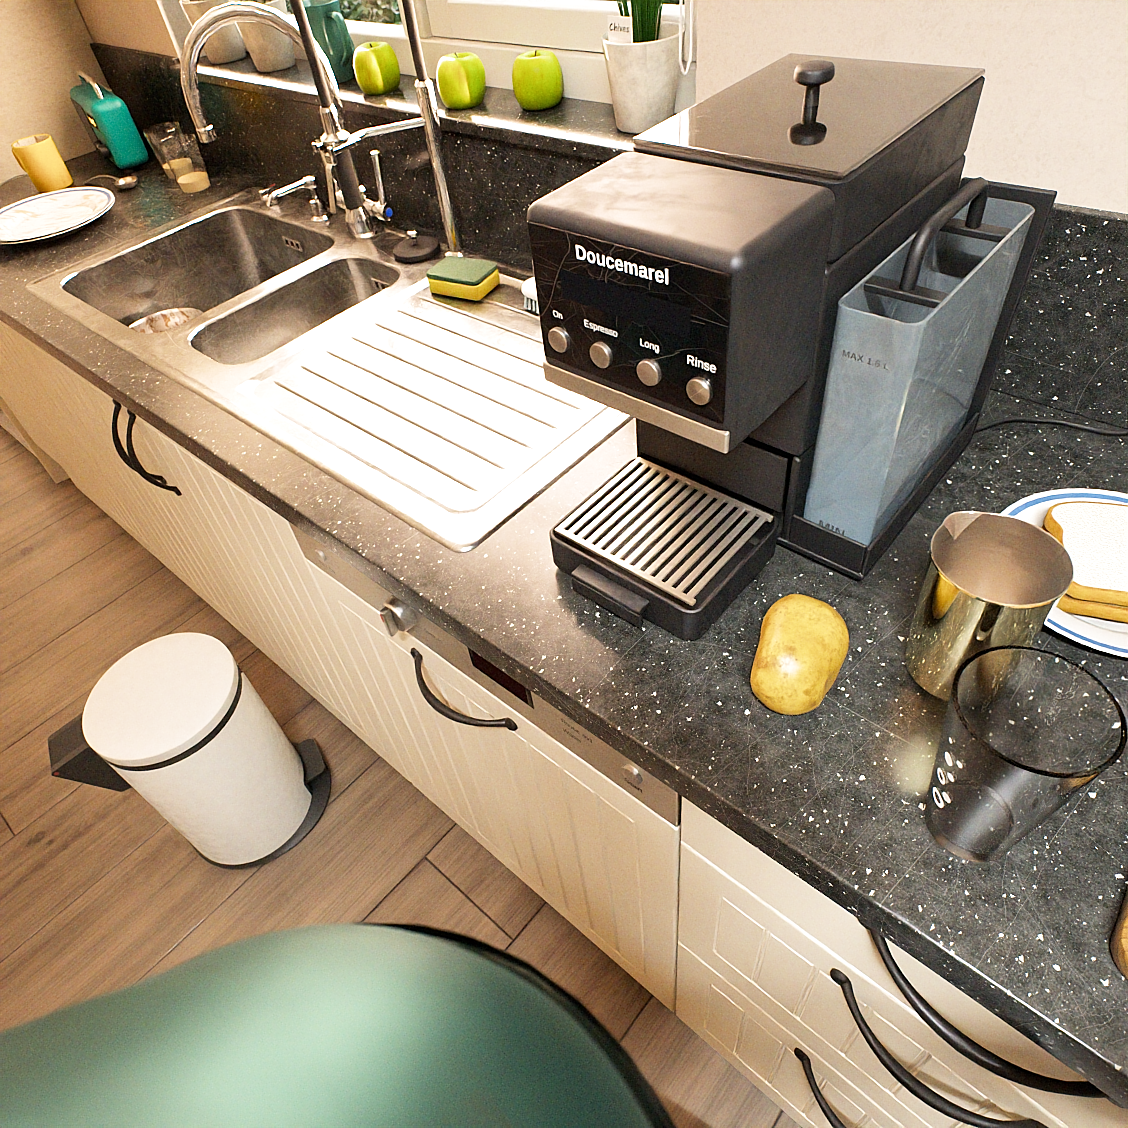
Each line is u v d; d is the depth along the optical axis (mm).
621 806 780
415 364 1053
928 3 718
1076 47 668
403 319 1151
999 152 749
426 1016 107
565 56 1142
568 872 1073
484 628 714
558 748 804
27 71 1779
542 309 583
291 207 1506
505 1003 118
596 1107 109
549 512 814
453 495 857
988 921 498
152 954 1450
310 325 1337
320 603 1116
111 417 1335
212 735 1293
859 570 685
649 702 640
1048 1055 516
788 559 732
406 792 1625
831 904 599
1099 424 815
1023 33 686
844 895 533
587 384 600
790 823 556
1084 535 658
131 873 1566
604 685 656
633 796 743
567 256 532
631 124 1022
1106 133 688
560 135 1060
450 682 919
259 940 127
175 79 1669
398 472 896
